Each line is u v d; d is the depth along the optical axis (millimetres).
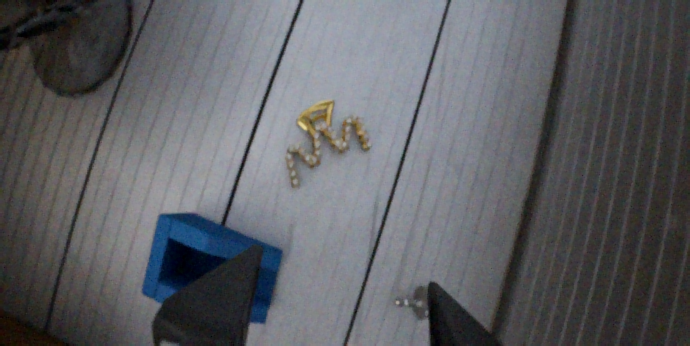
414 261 426
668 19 302
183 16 401
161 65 394
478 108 449
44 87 368
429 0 449
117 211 377
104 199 375
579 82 423
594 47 409
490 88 455
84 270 367
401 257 424
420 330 423
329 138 411
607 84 371
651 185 278
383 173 426
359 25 432
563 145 422
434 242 431
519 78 462
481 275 437
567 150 411
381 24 437
